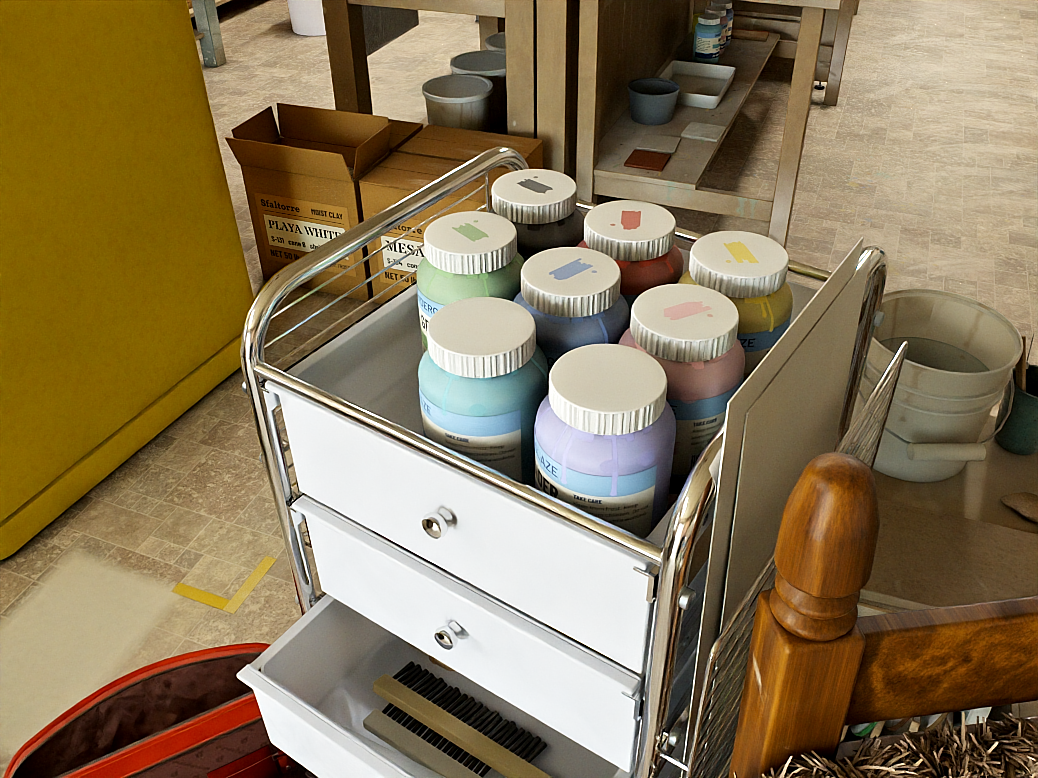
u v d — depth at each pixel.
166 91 1.806
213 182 1.985
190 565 1.734
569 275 0.686
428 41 4.270
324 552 0.826
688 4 3.555
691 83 3.072
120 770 1.082
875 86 3.724
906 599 1.031
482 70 2.864
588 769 0.854
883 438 1.186
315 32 4.370
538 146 2.409
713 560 0.578
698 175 2.503
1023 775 0.534
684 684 0.794
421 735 0.885
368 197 2.268
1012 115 3.469
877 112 3.496
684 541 0.534
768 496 0.636
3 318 1.604
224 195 2.026
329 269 2.453
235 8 4.811
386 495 0.713
